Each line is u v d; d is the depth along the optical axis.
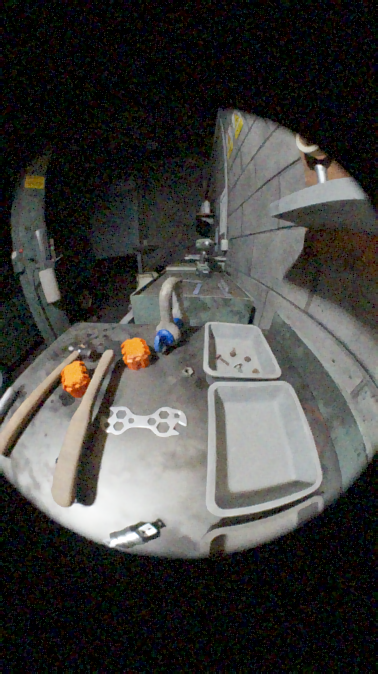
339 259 0.123
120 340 0.342
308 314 0.237
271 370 0.207
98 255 3.598
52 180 1.593
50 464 0.087
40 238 0.696
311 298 0.224
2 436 0.064
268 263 0.402
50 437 0.122
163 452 0.137
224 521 0.057
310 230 0.170
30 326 1.337
